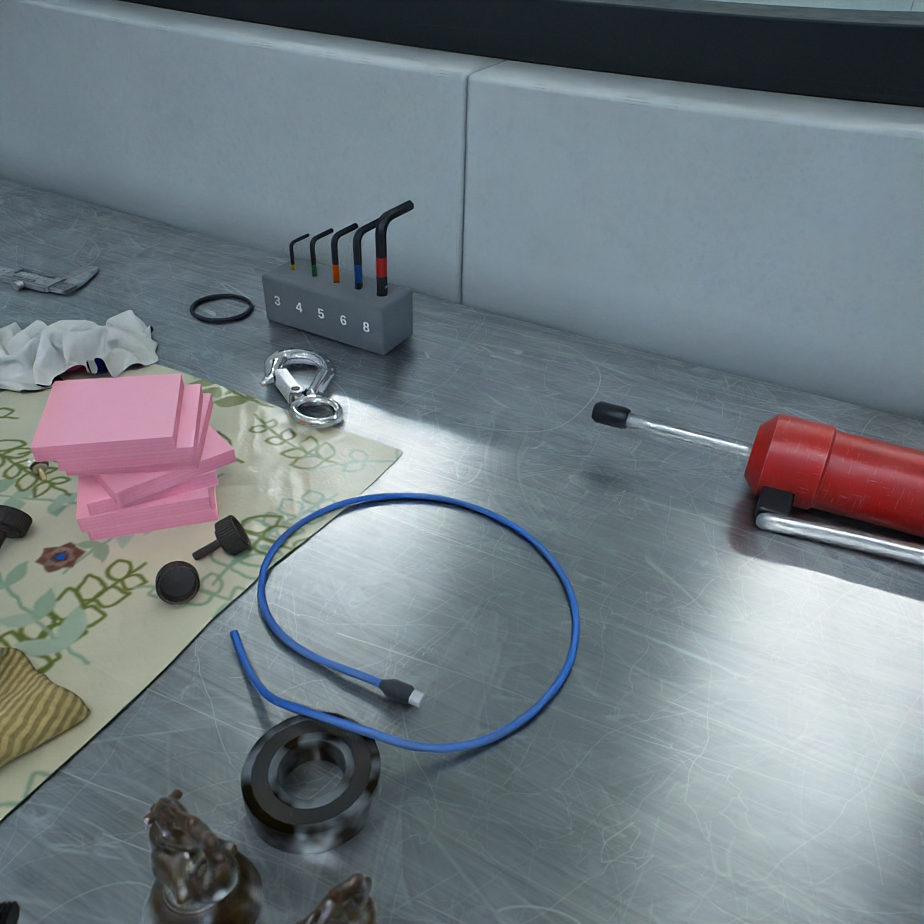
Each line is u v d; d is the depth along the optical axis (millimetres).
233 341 747
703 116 640
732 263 683
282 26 860
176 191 951
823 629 482
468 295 825
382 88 760
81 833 375
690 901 356
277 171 866
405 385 693
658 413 665
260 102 833
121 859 366
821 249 646
